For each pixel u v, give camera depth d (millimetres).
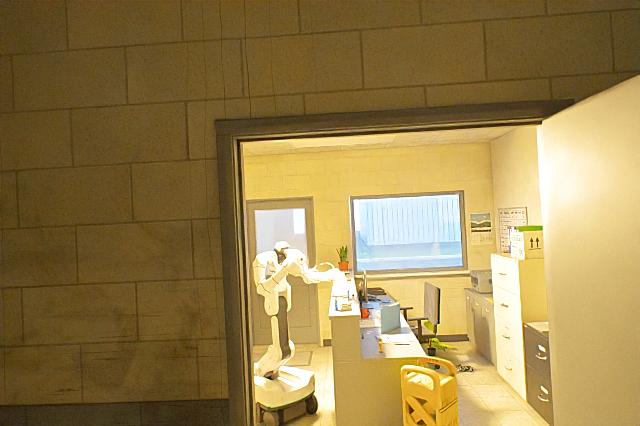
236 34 1496
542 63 1443
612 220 1106
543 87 1442
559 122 1331
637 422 1052
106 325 1507
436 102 1459
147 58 1511
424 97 1462
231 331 1471
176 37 1507
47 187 1524
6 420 1521
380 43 1471
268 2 1492
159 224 1502
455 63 1458
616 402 1128
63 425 1511
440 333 6126
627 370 1079
